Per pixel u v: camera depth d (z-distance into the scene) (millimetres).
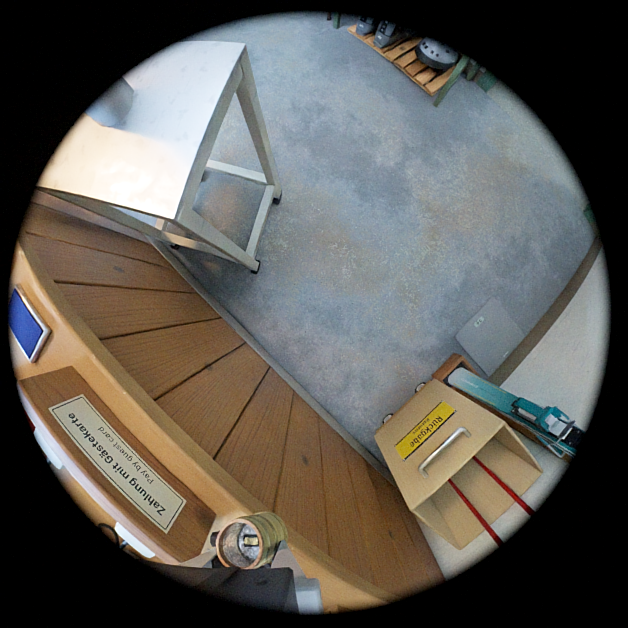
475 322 1260
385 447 1022
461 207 1262
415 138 1248
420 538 824
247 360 933
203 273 1272
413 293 1278
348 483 773
